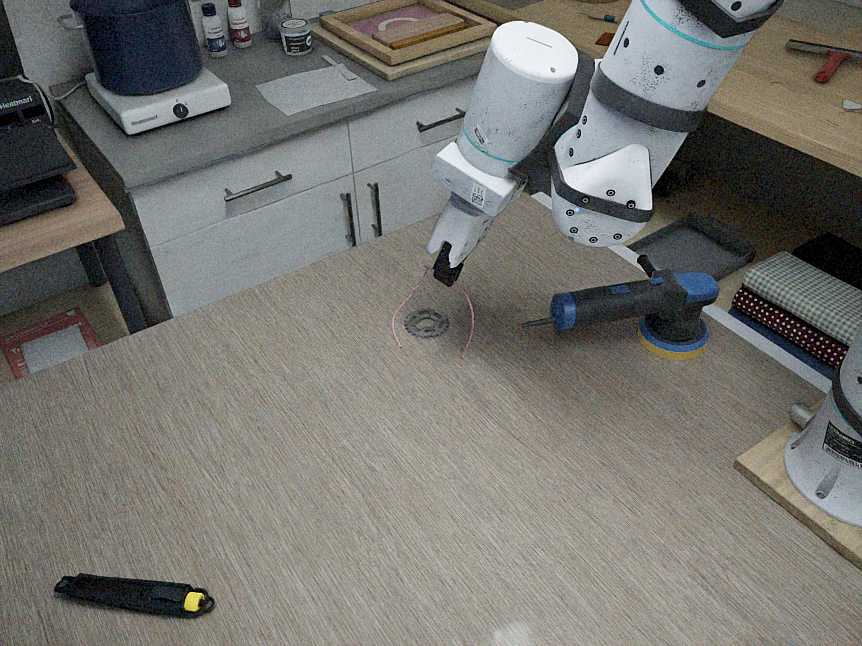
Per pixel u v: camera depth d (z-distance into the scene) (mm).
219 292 1858
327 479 945
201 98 1677
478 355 1108
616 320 1050
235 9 1950
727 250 2365
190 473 958
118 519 908
